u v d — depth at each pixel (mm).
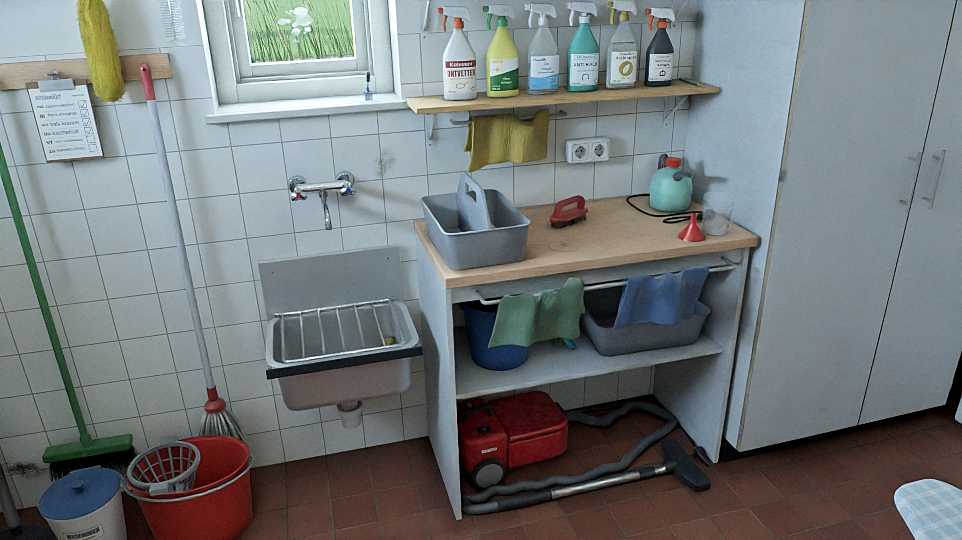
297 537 2222
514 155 2249
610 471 2454
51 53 1859
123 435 2290
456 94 2071
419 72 2147
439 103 2049
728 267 2084
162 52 1933
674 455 2498
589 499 2353
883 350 2402
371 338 2402
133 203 2069
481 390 2150
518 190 2392
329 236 2274
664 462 2467
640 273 2102
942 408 2764
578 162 2368
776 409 2369
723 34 2185
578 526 2241
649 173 2504
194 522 2112
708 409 2493
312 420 2527
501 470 2392
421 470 2509
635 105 2385
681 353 2323
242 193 2145
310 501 2373
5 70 1830
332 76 2258
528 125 2213
